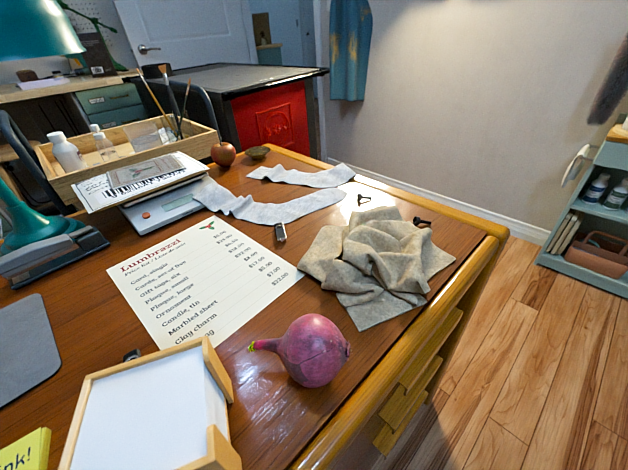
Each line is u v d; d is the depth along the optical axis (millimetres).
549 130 1287
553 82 1203
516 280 1350
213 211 614
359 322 368
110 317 404
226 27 2355
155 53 2108
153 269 479
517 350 1079
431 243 480
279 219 572
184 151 799
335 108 2126
